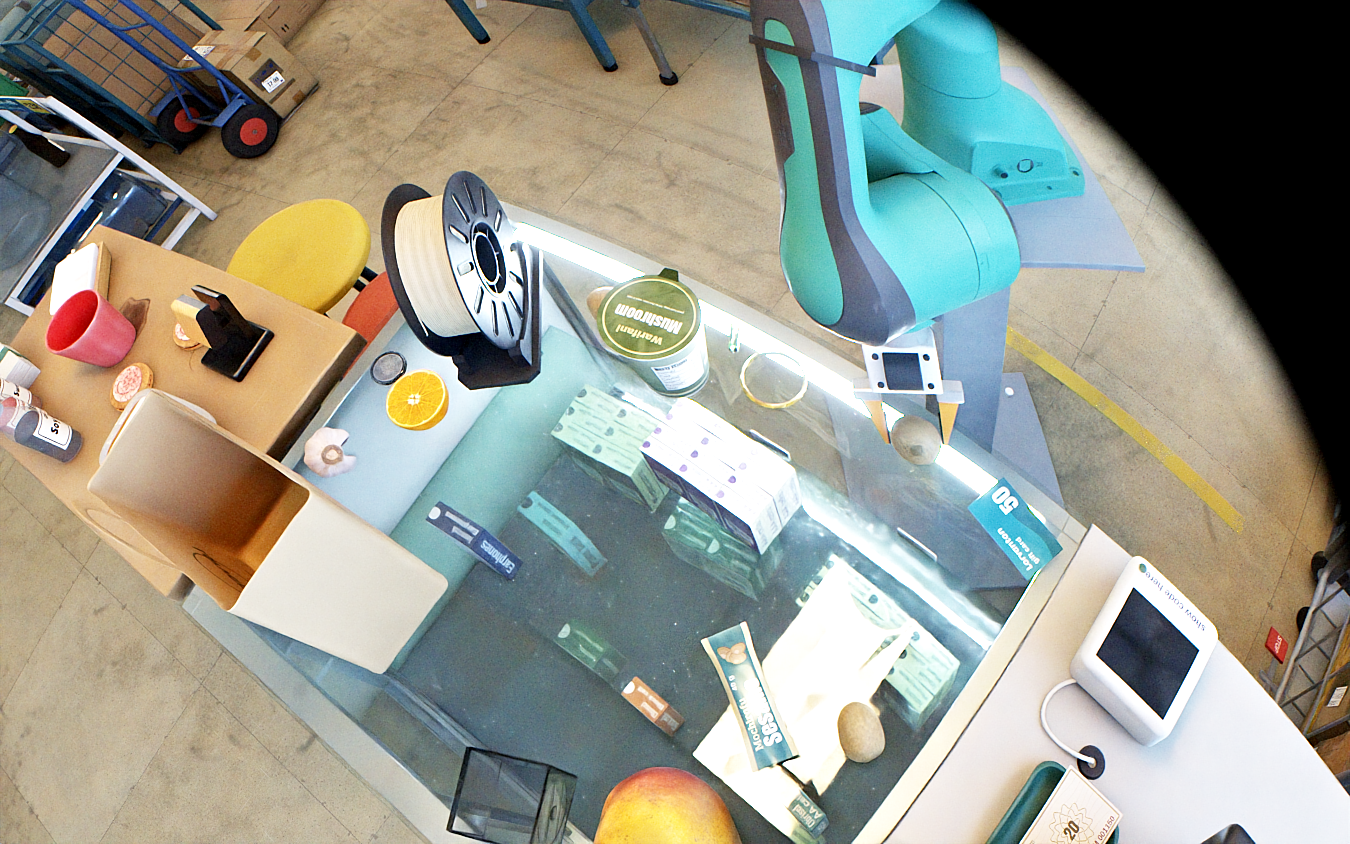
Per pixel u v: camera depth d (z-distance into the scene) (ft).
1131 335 3.821
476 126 6.446
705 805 2.337
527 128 6.198
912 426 2.004
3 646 8.749
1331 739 2.402
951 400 1.892
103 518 3.922
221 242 7.786
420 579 2.925
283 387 3.472
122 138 8.911
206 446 3.006
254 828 7.057
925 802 2.278
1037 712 2.105
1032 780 2.069
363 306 4.423
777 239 5.178
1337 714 2.432
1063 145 1.656
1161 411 3.772
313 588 2.622
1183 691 1.684
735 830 2.379
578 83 5.959
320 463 3.184
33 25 7.016
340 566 2.632
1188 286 3.455
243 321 3.409
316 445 3.161
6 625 8.755
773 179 5.158
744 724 2.511
